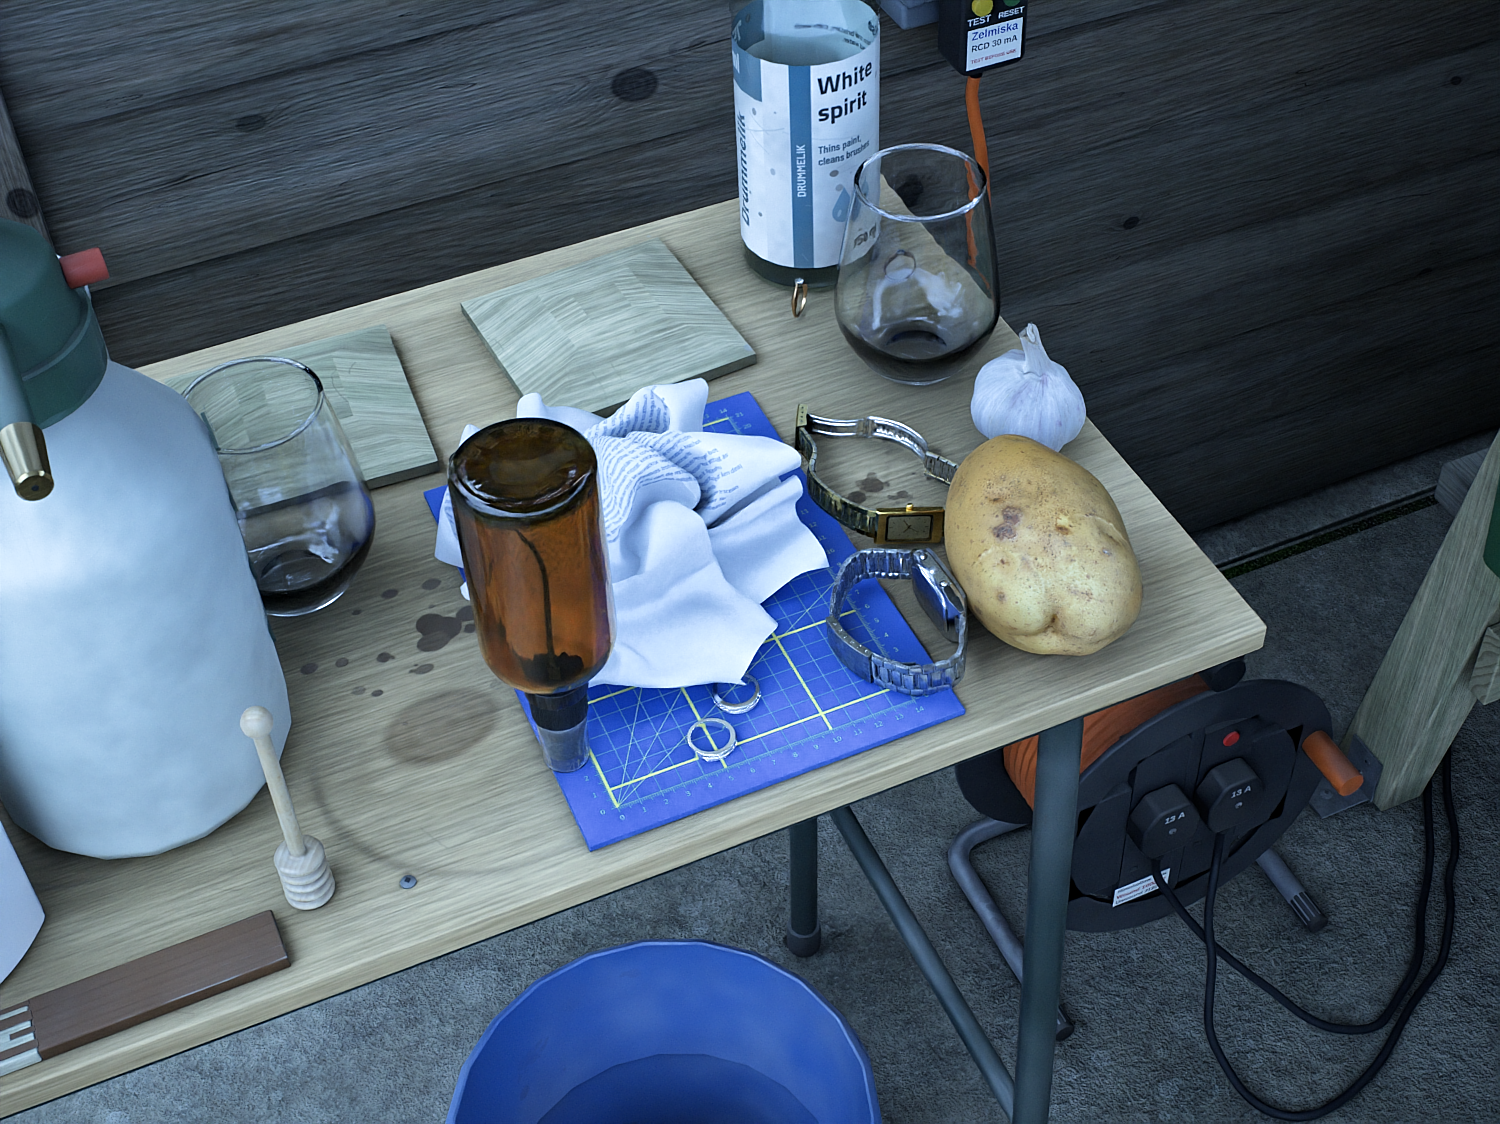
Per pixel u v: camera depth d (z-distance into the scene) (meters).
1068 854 1.046
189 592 0.760
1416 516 1.987
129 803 0.801
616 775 0.855
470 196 1.377
